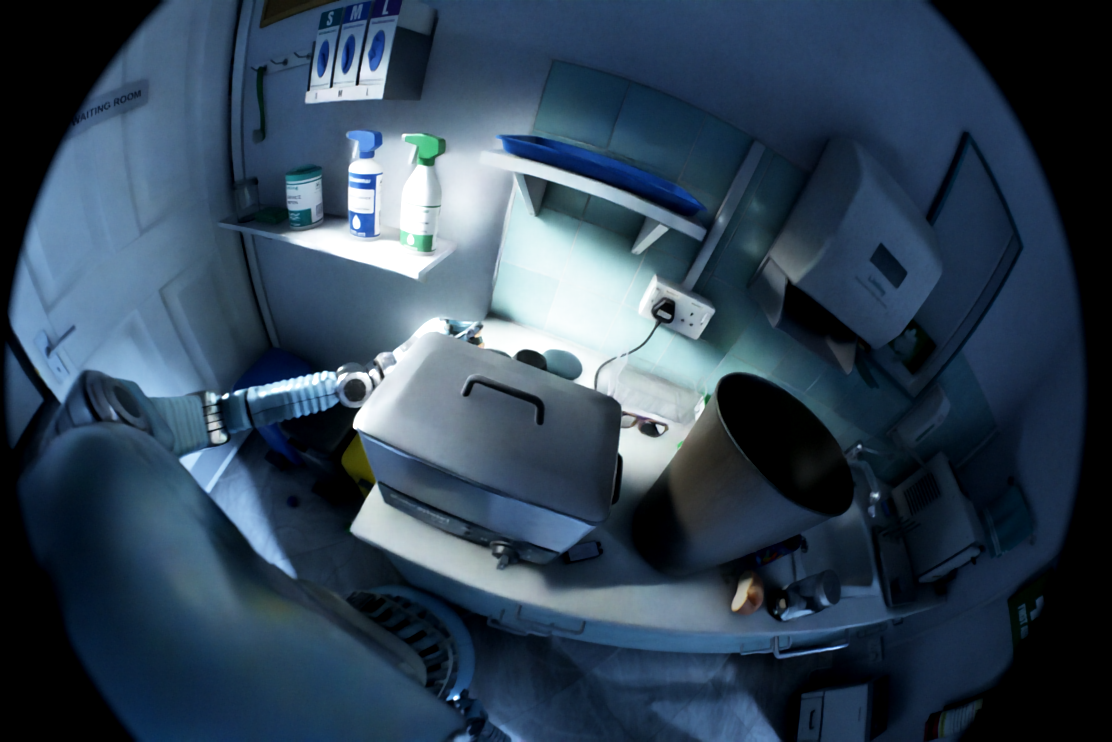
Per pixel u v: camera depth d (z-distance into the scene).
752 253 0.539
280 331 1.099
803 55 0.237
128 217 0.270
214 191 0.564
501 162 0.351
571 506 0.286
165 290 0.521
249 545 0.130
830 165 0.321
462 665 0.713
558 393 0.374
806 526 0.267
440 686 0.415
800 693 0.849
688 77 0.357
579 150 0.483
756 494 0.269
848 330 0.490
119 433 0.057
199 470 0.817
